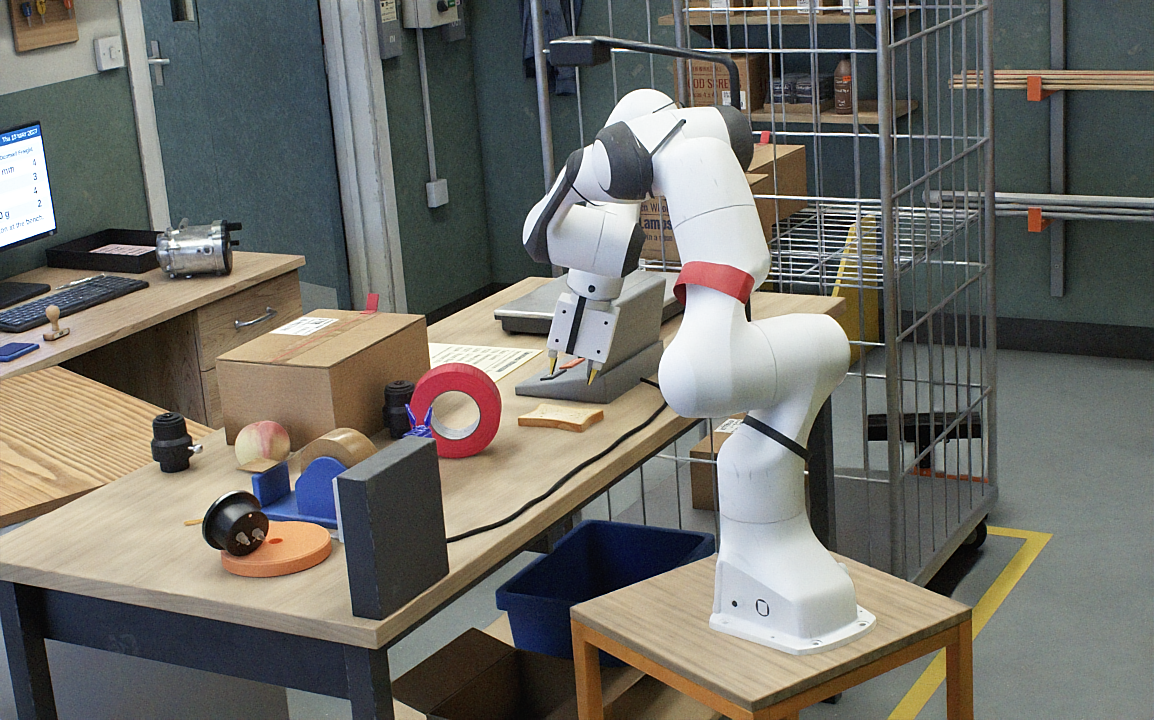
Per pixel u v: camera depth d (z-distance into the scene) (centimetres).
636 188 242.7
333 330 311.6
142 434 338.8
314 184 643.5
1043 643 406.6
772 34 621.3
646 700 347.3
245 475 290.5
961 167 603.1
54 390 369.9
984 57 423.0
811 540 238.8
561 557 379.2
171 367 469.4
